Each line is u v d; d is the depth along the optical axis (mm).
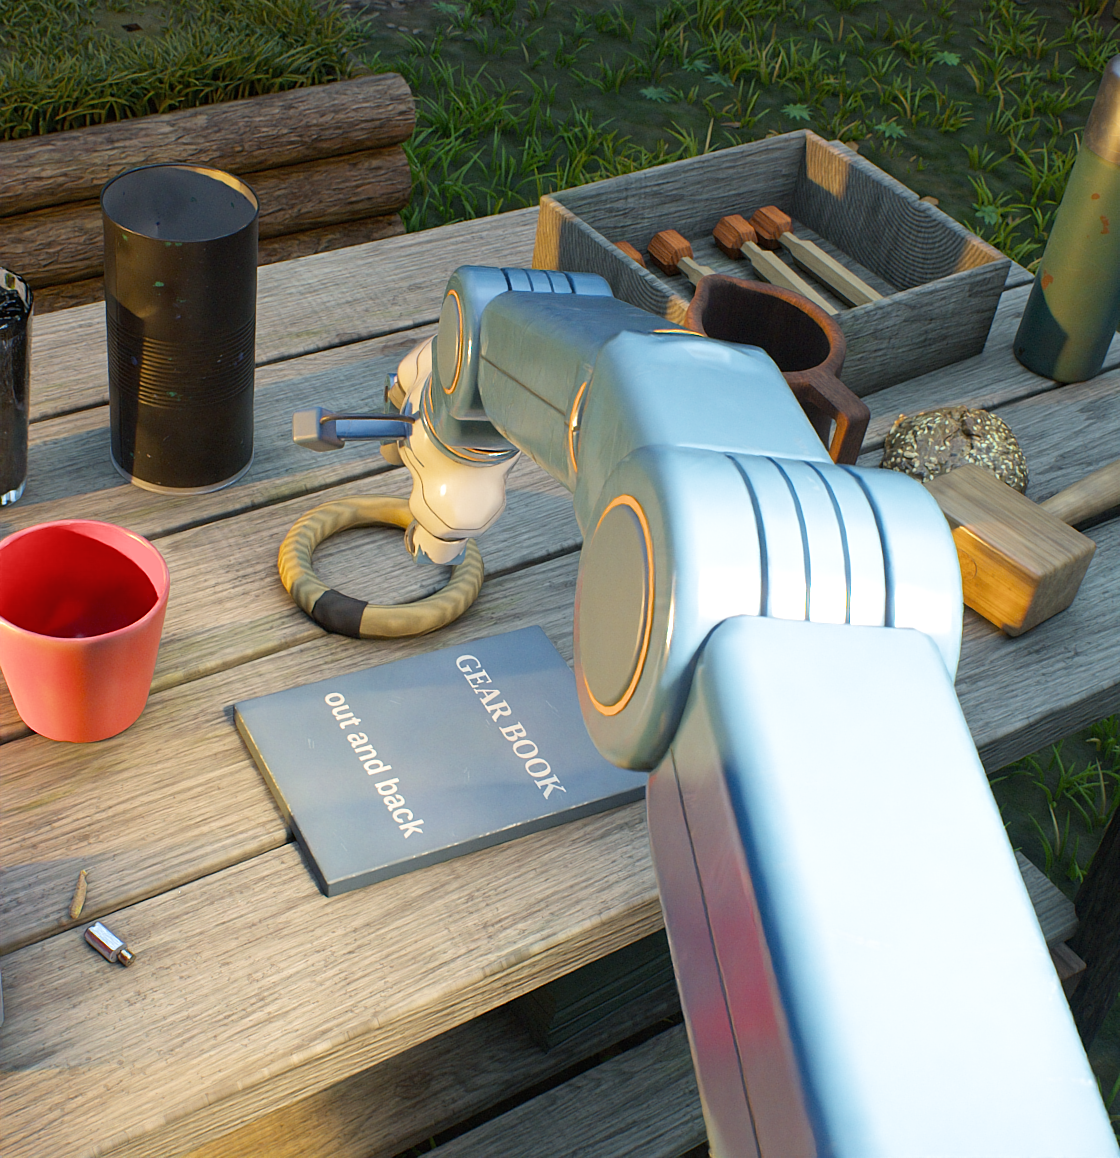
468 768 1064
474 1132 1442
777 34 3838
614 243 1508
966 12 4068
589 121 3378
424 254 1531
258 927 975
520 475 1311
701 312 1173
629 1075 1500
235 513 1246
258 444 1301
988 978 423
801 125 3518
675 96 3516
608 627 522
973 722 1169
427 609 1154
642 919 1035
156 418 1205
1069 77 3858
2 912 962
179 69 2520
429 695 1106
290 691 1094
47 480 1241
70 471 1252
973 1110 397
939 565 507
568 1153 1438
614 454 576
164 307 1148
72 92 2451
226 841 1018
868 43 3862
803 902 425
